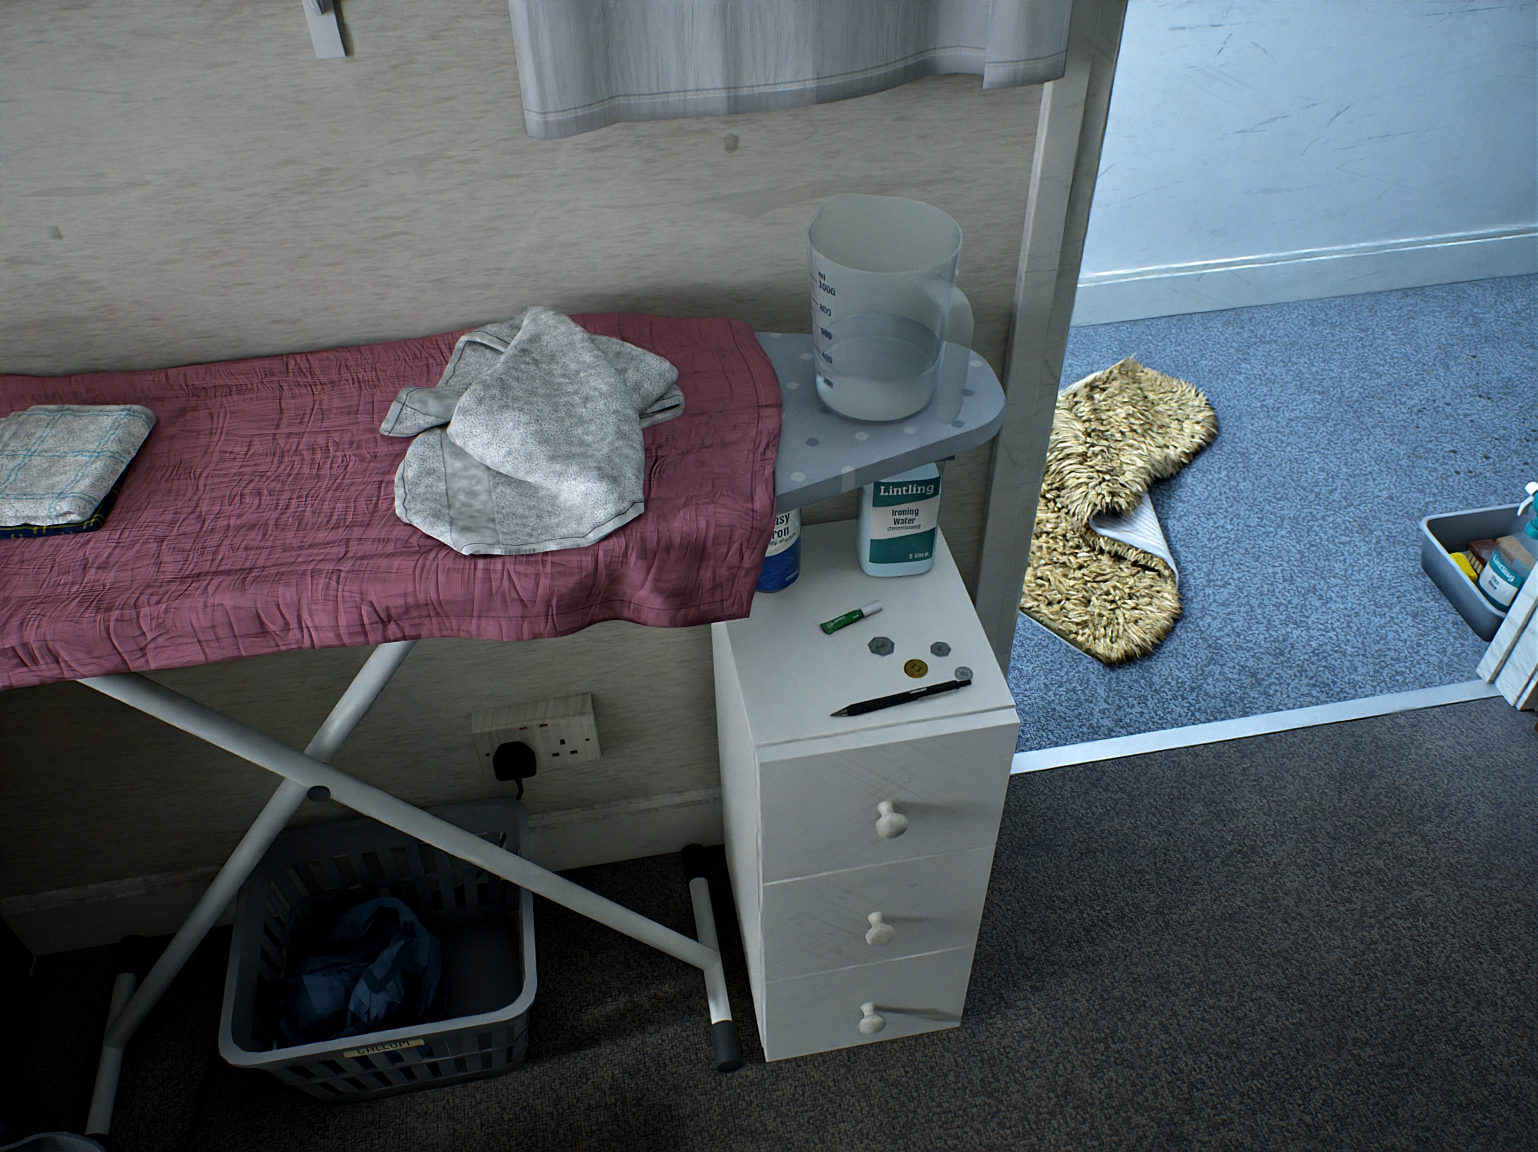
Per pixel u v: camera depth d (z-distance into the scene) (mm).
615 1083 1543
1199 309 2743
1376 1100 1515
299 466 1005
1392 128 2539
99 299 1086
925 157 1136
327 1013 1452
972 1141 1487
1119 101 2390
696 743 1647
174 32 952
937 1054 1563
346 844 1581
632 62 974
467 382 1066
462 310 1156
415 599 908
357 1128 1507
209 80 980
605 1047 1576
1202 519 2268
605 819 1698
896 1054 1564
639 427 996
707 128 1080
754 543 966
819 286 968
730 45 972
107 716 1423
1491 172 2656
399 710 1502
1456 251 2763
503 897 1731
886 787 1204
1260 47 2367
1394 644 2044
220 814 1572
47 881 1599
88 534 950
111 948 1683
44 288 1070
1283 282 2735
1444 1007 1598
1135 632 2030
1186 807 1822
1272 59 2388
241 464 1008
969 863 1325
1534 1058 1549
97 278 1072
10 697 1377
